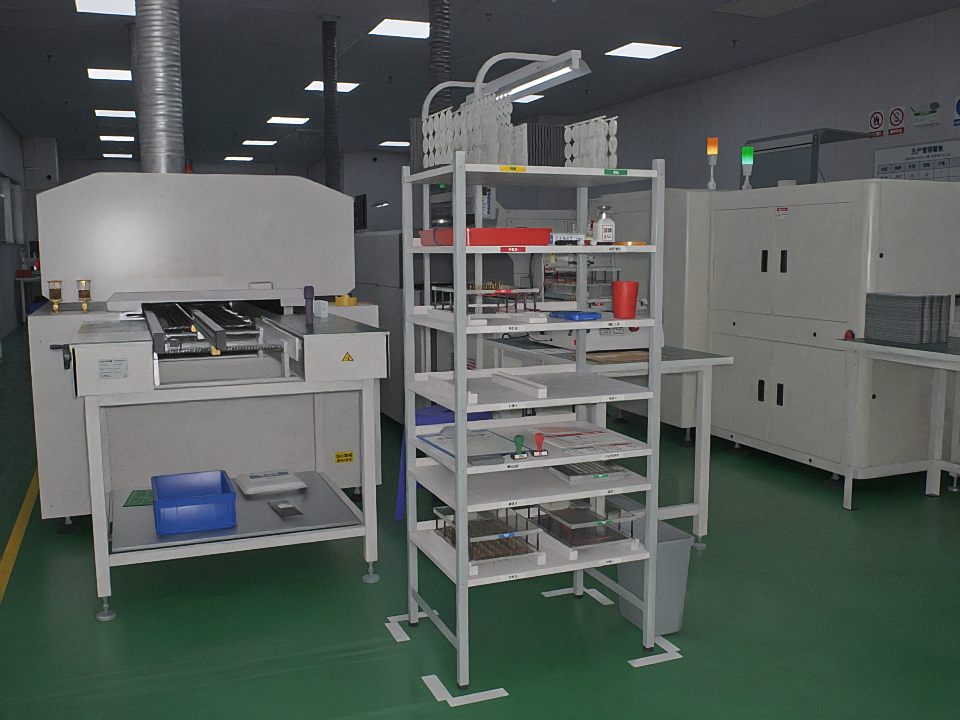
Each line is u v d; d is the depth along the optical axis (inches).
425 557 130.63
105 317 137.87
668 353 133.26
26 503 158.39
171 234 150.10
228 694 90.09
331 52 304.39
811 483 169.86
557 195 544.13
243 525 119.18
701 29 324.53
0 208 658.83
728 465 184.55
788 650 99.26
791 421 175.02
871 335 153.15
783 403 176.94
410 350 102.39
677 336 199.91
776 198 175.69
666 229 201.72
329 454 153.98
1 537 139.45
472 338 170.68
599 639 102.74
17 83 416.30
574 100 483.56
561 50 359.87
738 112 397.88
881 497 159.79
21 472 180.77
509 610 111.26
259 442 149.18
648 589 98.43
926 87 303.51
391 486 169.86
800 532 140.66
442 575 123.38
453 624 107.16
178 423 143.87
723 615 109.10
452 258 208.77
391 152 730.52
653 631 99.34
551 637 103.39
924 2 285.27
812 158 210.57
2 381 307.95
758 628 105.19
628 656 98.34
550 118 536.51
